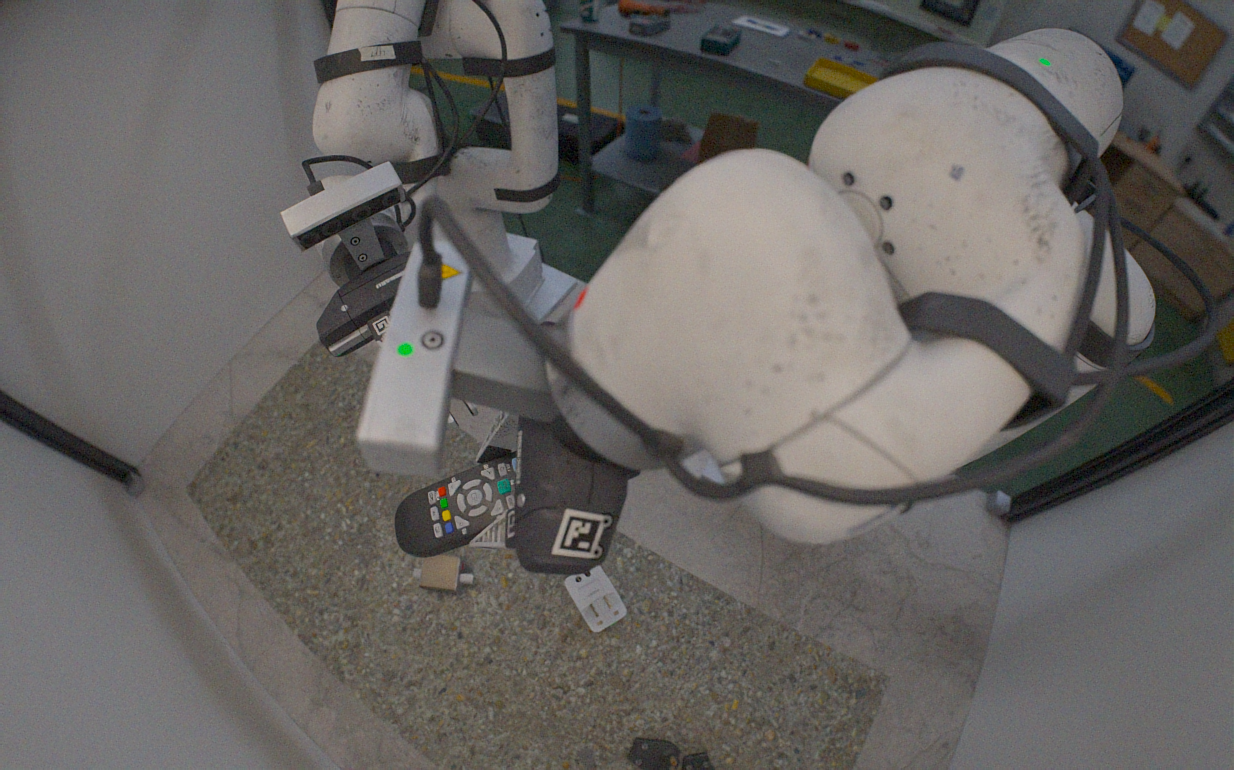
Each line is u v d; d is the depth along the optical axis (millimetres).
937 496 99
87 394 428
